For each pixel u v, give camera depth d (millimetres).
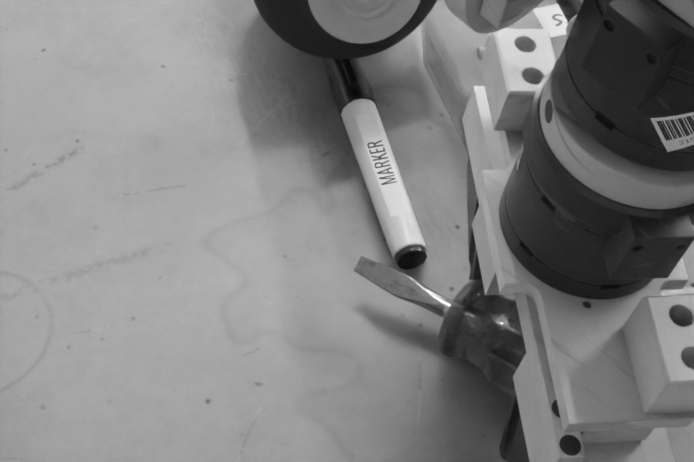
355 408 464
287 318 489
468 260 509
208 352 478
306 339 483
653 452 369
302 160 541
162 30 589
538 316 372
